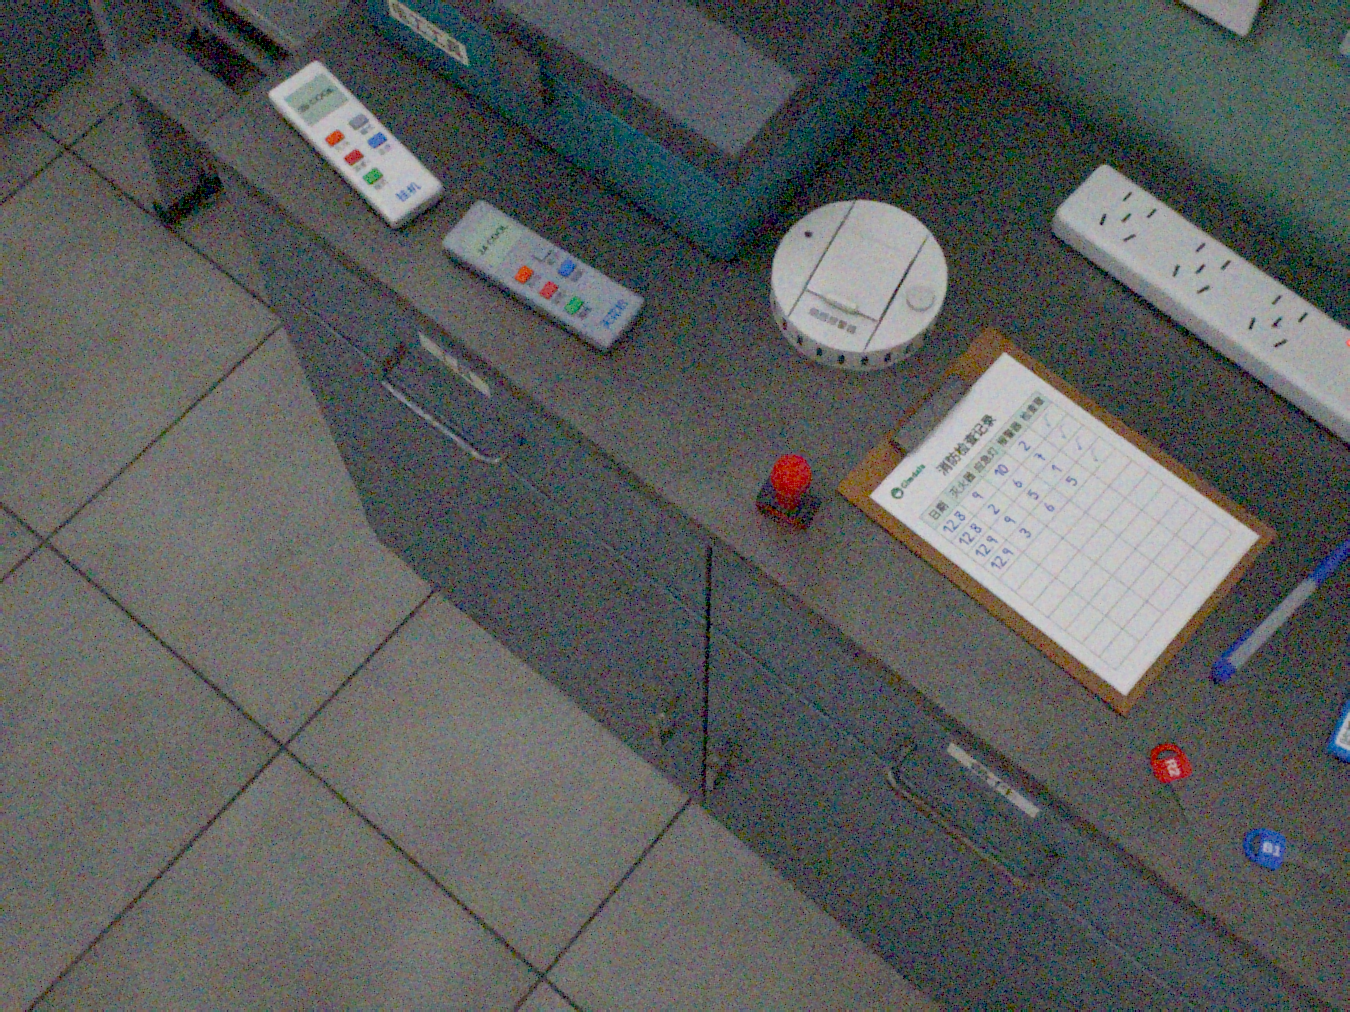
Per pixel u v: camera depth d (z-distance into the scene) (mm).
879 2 1162
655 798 1939
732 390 1192
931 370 1197
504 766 1955
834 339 1174
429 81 1299
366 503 1863
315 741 1969
